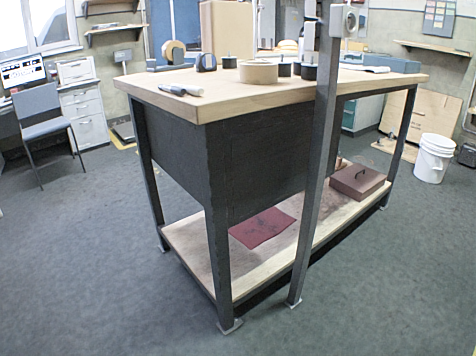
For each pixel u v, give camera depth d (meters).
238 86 0.590
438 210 1.581
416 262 1.206
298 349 0.883
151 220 1.588
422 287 1.065
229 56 0.891
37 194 1.862
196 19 3.512
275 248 1.100
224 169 0.608
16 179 2.105
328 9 0.505
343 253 1.313
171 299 1.096
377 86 0.828
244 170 0.658
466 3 1.716
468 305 0.926
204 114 0.462
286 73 0.695
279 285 1.160
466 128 2.196
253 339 0.930
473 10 1.694
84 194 1.856
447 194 1.748
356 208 1.324
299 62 0.720
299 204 1.372
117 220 1.585
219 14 0.965
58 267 1.216
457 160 2.216
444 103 2.275
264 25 3.727
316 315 1.009
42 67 2.302
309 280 1.175
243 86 0.589
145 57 3.146
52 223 1.542
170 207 1.707
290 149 0.739
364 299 1.054
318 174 0.717
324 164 0.715
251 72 0.599
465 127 2.202
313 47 0.562
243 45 1.104
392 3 2.326
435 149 1.763
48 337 0.864
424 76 1.136
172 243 1.134
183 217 1.614
